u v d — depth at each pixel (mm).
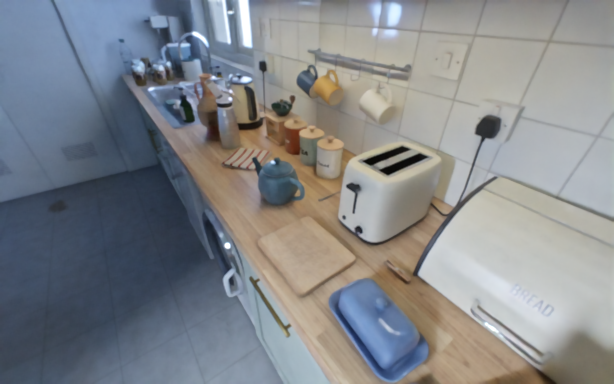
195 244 1919
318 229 718
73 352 1311
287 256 638
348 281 601
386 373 442
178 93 2060
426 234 733
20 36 1902
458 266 535
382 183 596
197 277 1686
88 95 2271
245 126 1314
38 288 1600
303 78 1081
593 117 525
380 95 839
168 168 1417
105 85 2306
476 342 495
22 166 2236
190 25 2264
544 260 462
